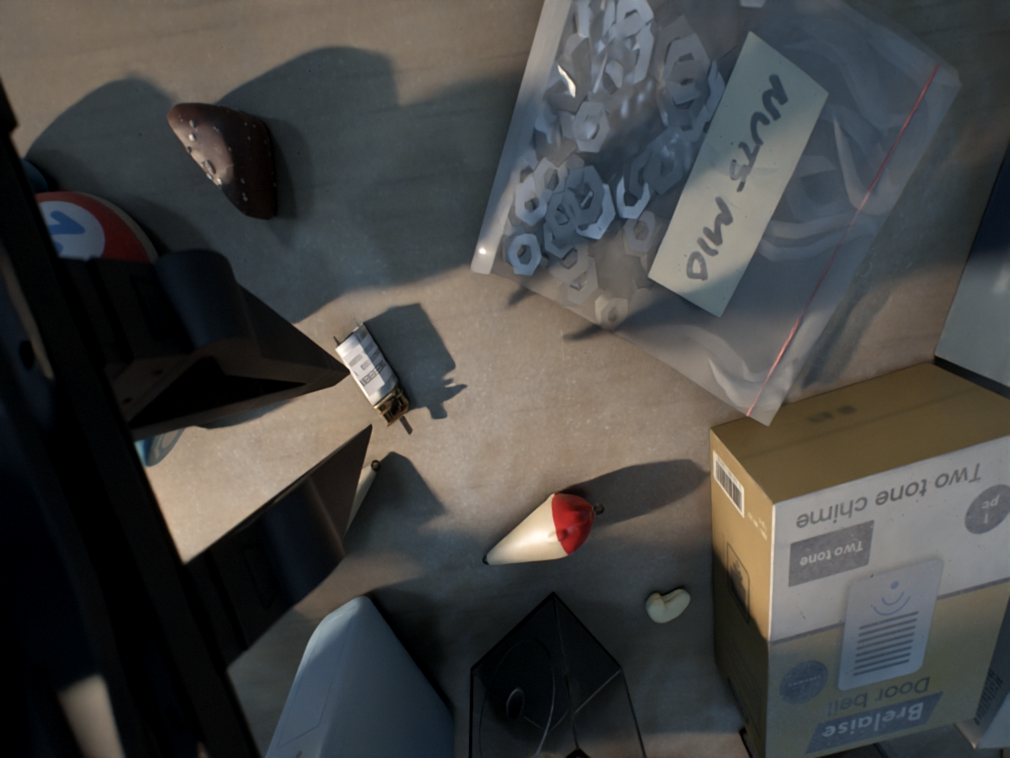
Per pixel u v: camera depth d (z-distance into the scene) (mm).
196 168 171
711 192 159
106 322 83
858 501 173
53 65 157
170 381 102
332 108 166
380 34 159
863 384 214
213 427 209
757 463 192
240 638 86
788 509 172
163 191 173
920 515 177
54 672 60
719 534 233
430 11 157
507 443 219
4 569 60
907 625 198
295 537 99
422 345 200
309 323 194
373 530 233
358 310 193
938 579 189
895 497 173
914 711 220
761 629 204
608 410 215
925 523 178
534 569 248
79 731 60
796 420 207
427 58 162
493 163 175
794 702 213
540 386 209
